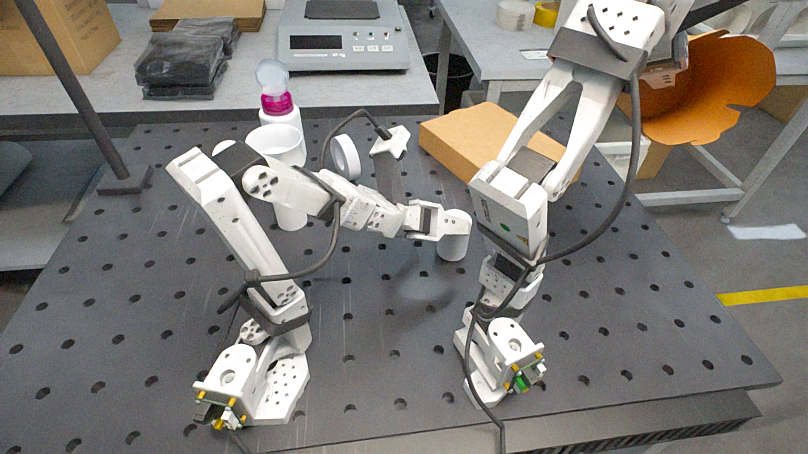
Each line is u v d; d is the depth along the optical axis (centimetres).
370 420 40.2
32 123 88.0
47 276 50.7
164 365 43.2
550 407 42.0
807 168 212.9
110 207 59.9
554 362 45.6
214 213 25.6
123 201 61.0
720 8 28.2
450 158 68.8
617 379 44.5
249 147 28.3
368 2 119.8
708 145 224.7
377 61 104.1
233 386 34.5
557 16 133.0
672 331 49.2
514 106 178.8
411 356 45.3
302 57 102.0
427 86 104.8
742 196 168.2
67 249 53.9
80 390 41.0
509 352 38.0
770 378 45.4
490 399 40.7
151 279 51.1
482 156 65.9
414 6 374.5
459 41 134.0
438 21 348.5
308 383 42.6
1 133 91.8
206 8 126.5
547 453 42.3
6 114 86.2
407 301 50.5
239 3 131.4
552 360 45.8
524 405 42.0
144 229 57.1
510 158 30.2
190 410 40.1
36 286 49.5
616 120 165.7
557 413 41.9
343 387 42.5
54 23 91.9
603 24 26.1
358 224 37.2
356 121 80.5
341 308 49.3
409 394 42.3
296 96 97.7
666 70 35.0
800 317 144.5
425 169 70.2
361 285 51.9
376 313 49.1
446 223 47.8
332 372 43.6
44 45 48.6
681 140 40.7
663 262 57.3
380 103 97.2
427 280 53.0
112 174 63.4
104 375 42.2
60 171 153.4
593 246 58.9
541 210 28.1
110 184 61.7
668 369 46.2
